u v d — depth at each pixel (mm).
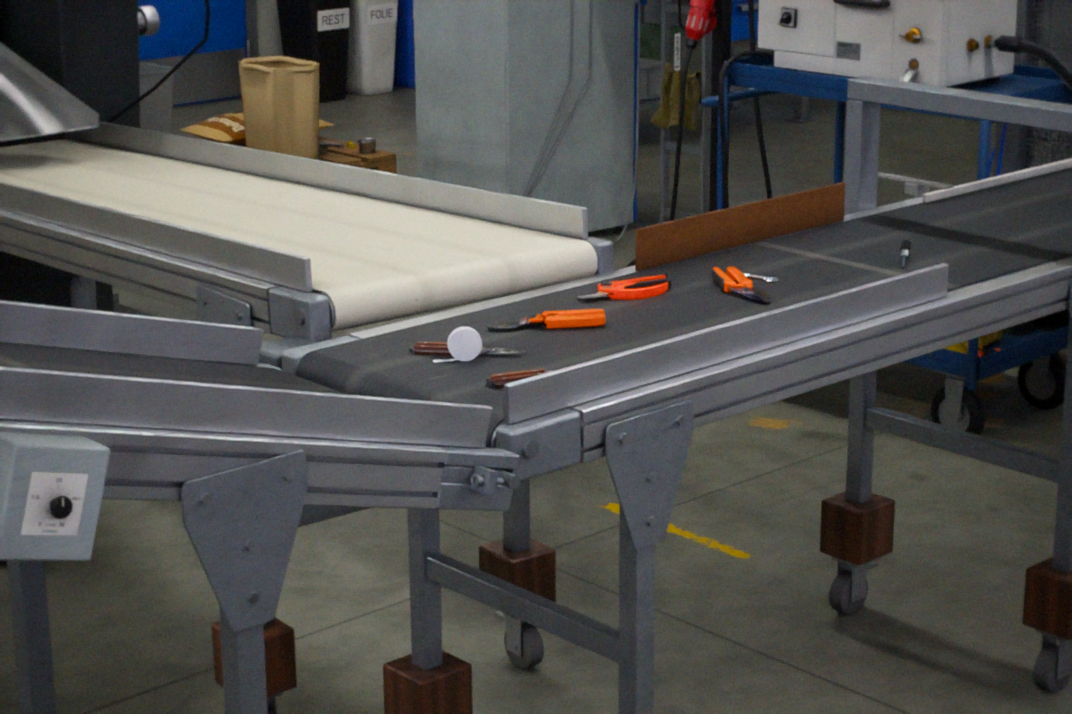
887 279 3420
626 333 3320
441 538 4822
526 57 7253
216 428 2487
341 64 10597
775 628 4324
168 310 6759
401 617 4391
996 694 4021
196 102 10527
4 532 2219
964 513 4954
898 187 8514
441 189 4051
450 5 7387
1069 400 3875
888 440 5469
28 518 2235
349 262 3602
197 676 4121
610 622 4359
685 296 3537
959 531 4843
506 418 2892
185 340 3073
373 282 3434
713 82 5952
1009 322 3637
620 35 7519
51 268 5687
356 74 10777
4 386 2279
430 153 7650
